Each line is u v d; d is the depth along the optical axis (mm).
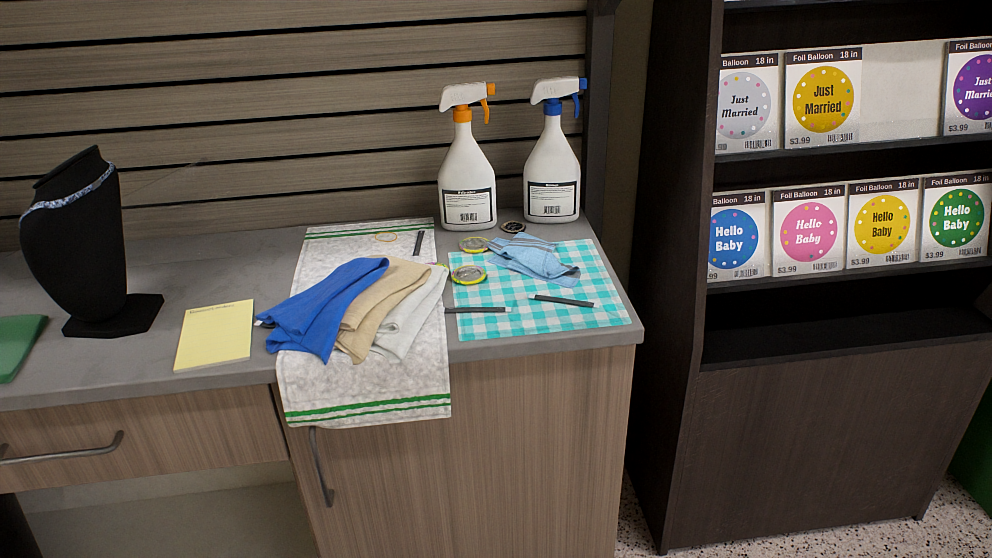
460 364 989
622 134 1406
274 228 1338
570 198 1235
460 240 1222
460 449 1084
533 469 1132
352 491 1105
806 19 1289
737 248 1258
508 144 1306
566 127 1302
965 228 1295
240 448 1022
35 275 892
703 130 1081
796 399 1328
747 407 1322
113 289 1007
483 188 1203
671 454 1397
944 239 1295
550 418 1073
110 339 1001
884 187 1265
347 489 1100
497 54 1210
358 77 1200
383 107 1235
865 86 1188
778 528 1557
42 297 1105
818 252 1272
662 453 1456
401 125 1258
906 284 1444
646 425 1555
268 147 1248
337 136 1253
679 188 1209
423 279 1049
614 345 992
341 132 1250
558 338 971
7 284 1143
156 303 1054
